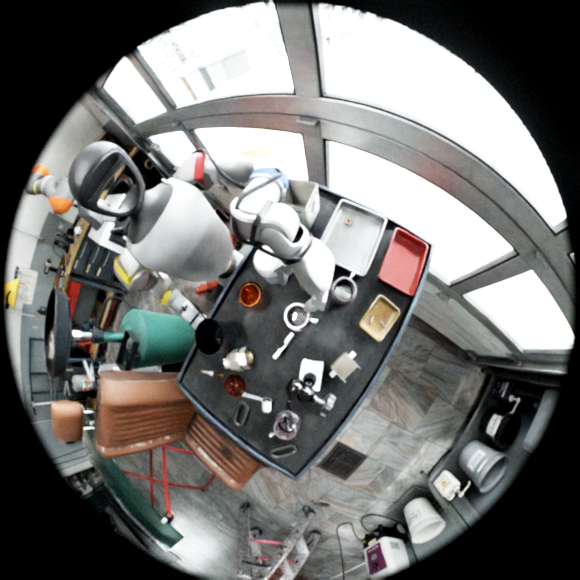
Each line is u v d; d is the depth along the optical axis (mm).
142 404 499
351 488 974
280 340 471
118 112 479
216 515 1068
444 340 1077
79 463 904
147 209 268
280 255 253
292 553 822
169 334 1000
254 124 447
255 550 672
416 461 916
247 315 500
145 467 1313
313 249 270
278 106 345
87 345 1463
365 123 288
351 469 1021
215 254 471
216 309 508
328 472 1049
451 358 1036
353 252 471
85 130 595
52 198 395
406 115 219
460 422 896
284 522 969
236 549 900
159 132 654
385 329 416
